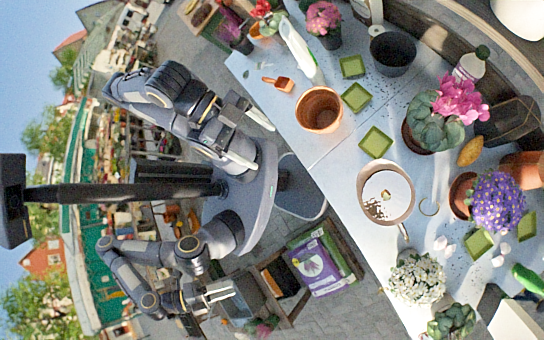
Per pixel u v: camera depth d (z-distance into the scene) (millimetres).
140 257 412
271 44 707
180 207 2179
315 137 581
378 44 408
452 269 298
